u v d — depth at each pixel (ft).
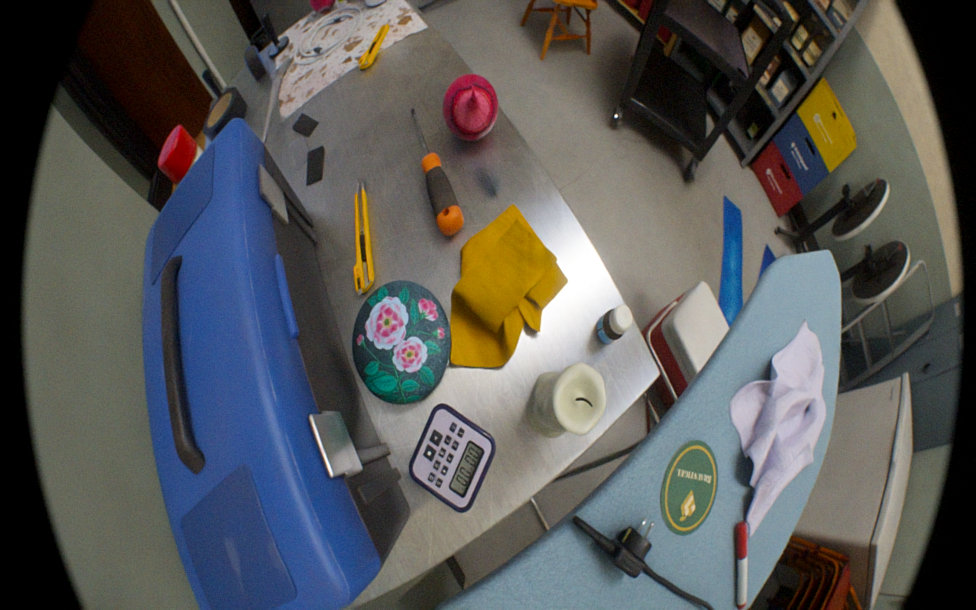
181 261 0.540
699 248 4.430
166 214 0.578
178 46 0.942
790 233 4.349
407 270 1.165
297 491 0.451
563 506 3.578
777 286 1.195
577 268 1.177
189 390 0.468
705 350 2.910
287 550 0.414
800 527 2.395
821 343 1.123
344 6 1.660
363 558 0.518
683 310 3.008
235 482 0.428
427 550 0.939
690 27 2.825
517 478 1.005
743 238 4.535
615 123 4.696
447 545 0.946
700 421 1.046
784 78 2.952
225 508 0.411
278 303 0.653
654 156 4.822
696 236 4.480
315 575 0.407
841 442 2.436
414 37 1.507
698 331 2.957
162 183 1.381
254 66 1.395
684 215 4.562
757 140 4.755
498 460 1.019
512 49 5.366
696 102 4.473
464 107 1.099
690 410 1.057
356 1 1.671
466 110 1.102
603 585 0.909
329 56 1.496
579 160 4.713
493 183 1.255
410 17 1.566
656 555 0.927
